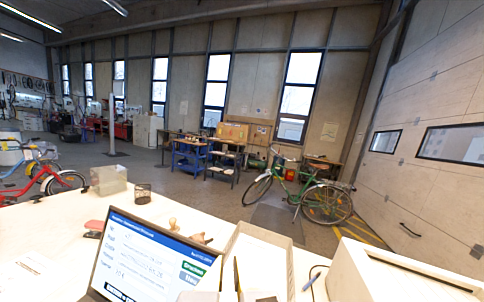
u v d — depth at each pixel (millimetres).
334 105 3832
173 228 546
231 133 2971
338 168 3720
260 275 429
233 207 2129
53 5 5633
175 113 5746
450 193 1197
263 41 4202
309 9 3677
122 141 5892
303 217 2140
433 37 1735
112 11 5497
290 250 515
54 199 617
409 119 1801
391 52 2422
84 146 4139
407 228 1470
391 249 1657
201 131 5438
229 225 657
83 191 699
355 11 3355
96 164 2895
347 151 3505
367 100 3109
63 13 6091
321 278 453
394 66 2292
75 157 3094
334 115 3868
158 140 5550
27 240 411
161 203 740
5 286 297
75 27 6677
